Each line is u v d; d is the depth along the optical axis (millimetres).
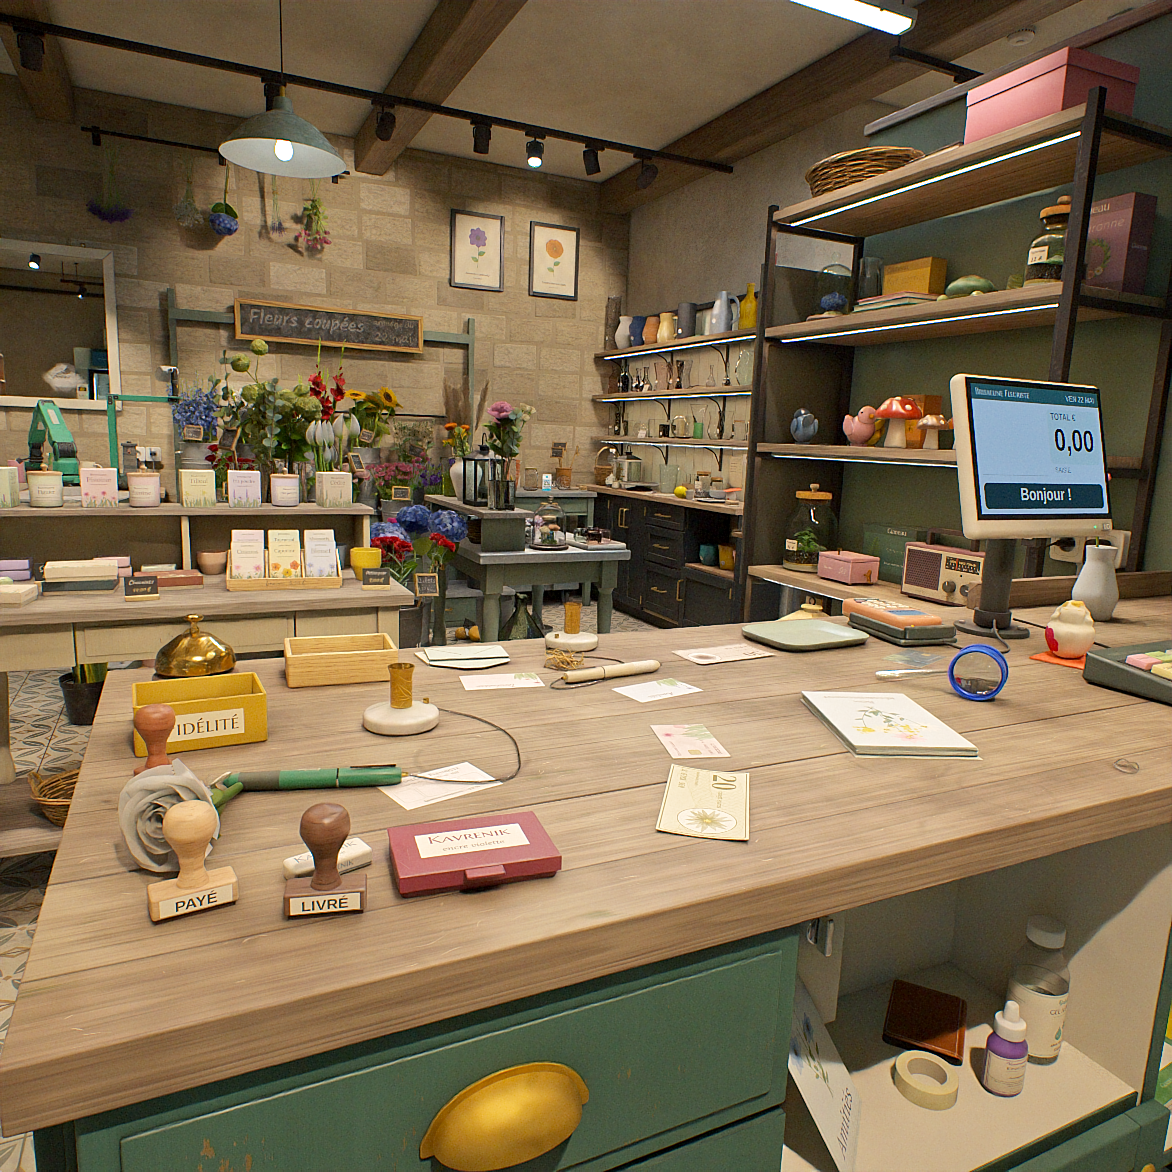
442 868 513
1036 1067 889
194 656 872
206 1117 412
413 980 442
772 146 4702
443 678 964
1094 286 1753
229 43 4044
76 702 3296
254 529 2480
